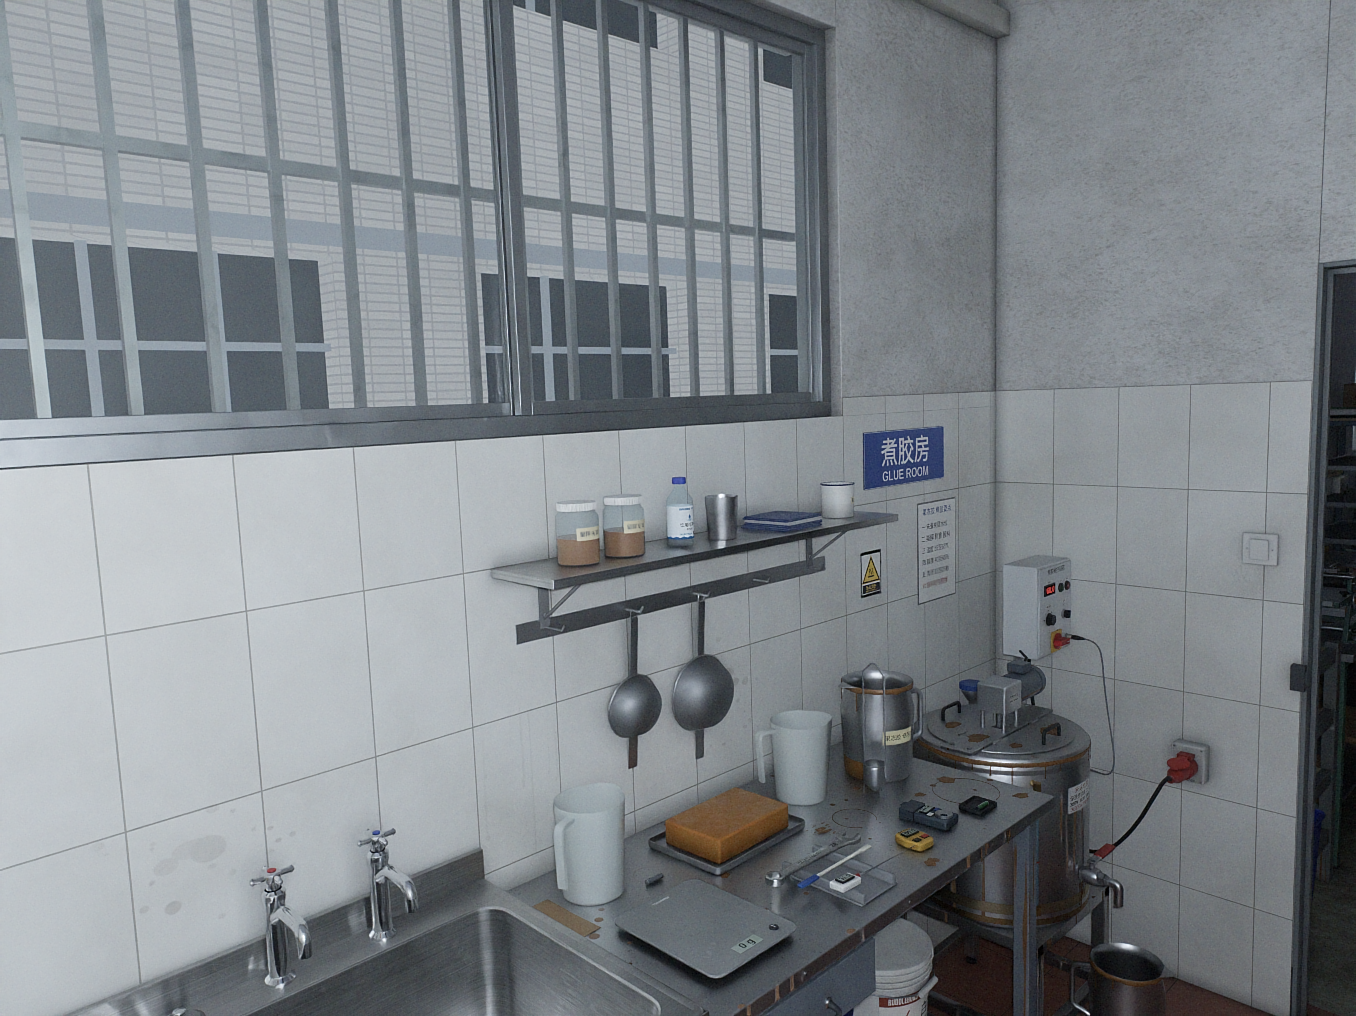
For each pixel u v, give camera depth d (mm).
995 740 2647
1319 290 2559
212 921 1568
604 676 2113
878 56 2678
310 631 1652
